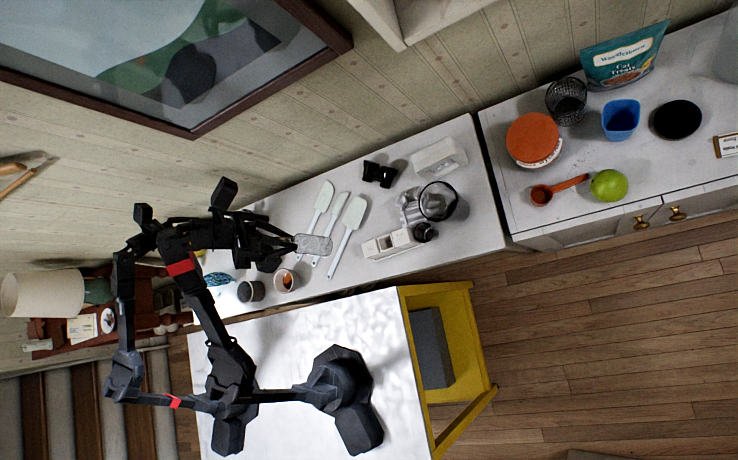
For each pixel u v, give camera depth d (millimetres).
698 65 793
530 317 1648
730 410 1319
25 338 2118
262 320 1331
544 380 1606
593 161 876
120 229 1384
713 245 1371
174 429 2678
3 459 2448
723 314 1345
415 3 492
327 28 609
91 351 2374
